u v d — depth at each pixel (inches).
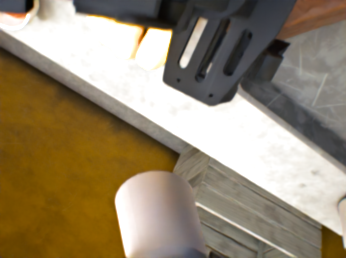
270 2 8.28
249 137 21.45
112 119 69.08
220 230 62.10
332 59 16.97
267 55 10.06
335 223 24.35
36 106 62.15
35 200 52.02
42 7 19.30
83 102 68.05
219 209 47.78
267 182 23.47
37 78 66.03
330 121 19.16
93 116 67.18
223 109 20.62
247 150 22.14
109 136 66.17
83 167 59.43
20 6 4.49
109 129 67.19
